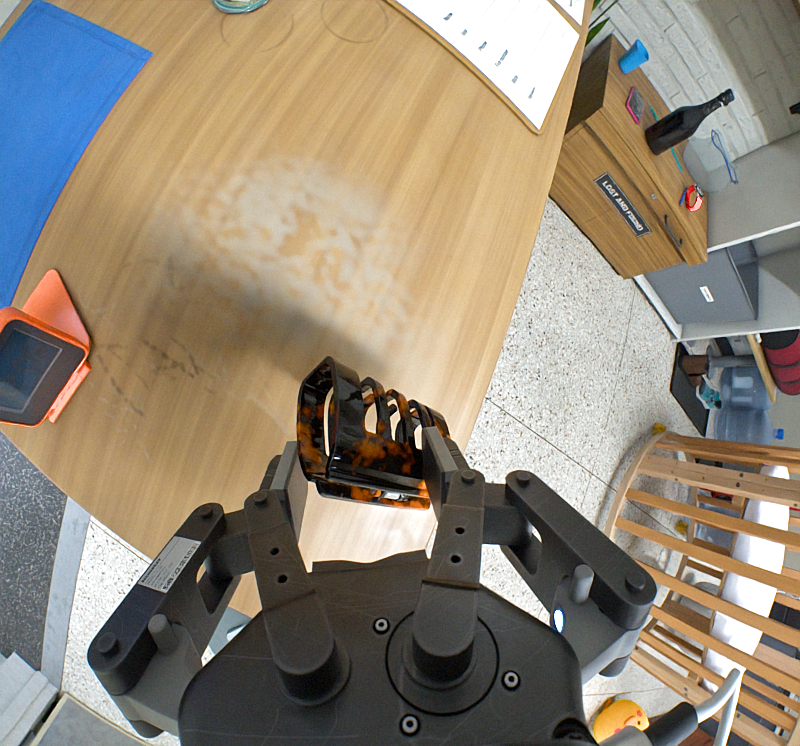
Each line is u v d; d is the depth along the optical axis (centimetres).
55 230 17.4
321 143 23.7
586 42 84.7
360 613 6.5
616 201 102.2
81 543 71.7
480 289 27.2
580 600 6.5
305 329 23.1
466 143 27.4
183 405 20.5
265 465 22.0
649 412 140.3
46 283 16.9
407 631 6.0
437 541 7.6
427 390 25.6
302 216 23.2
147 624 5.4
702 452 100.5
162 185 20.2
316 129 23.7
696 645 126.9
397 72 25.8
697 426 154.0
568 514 8.5
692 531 140.1
